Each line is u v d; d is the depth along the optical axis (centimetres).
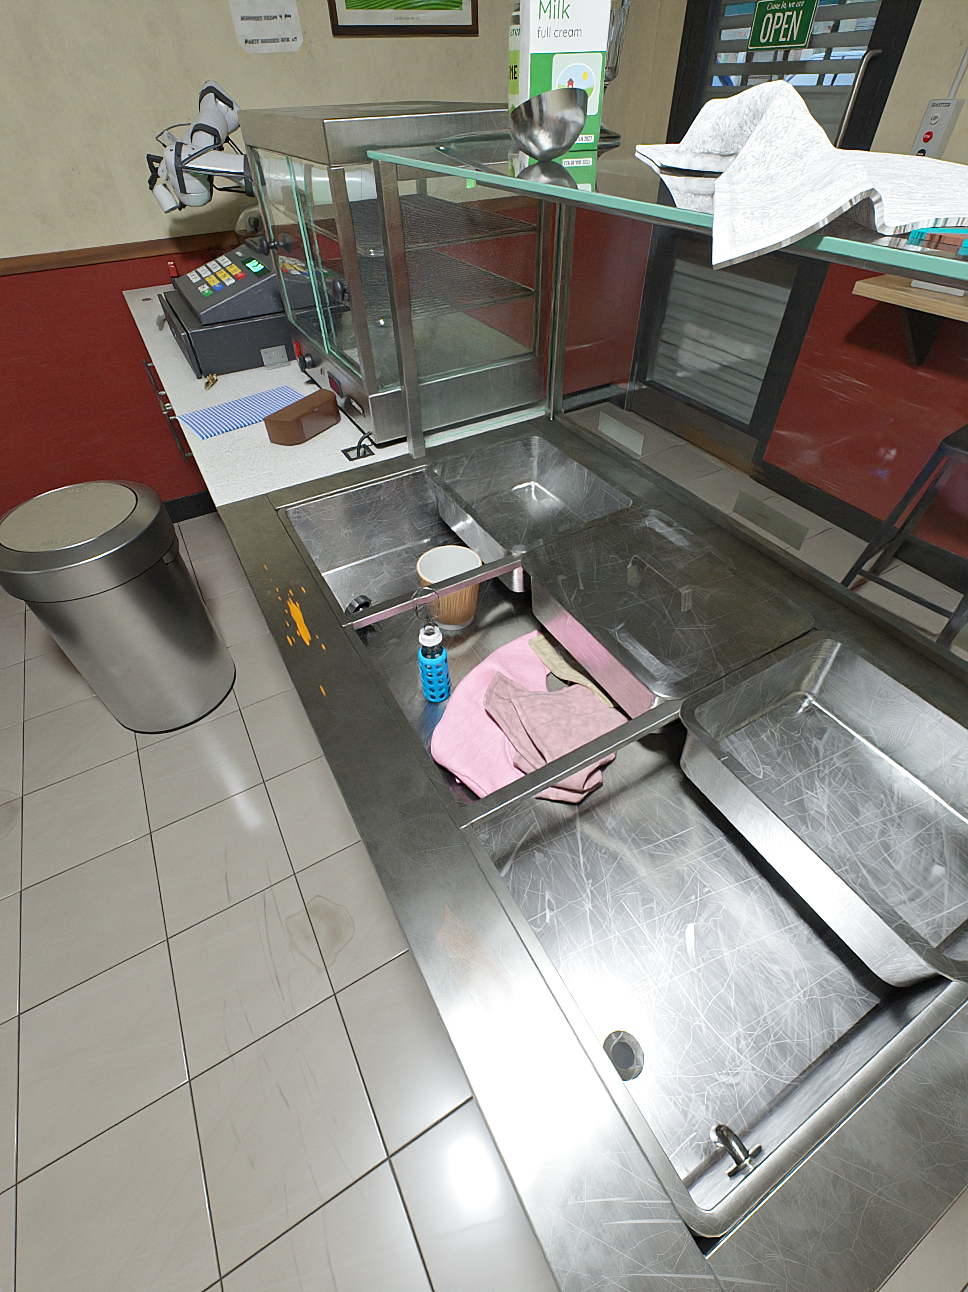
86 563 130.6
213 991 124.6
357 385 104.8
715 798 64.5
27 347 197.1
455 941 47.1
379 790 57.3
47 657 199.1
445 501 103.1
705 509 89.7
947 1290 91.8
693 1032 54.7
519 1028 42.7
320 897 138.3
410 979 125.3
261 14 176.8
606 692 80.3
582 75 64.8
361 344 95.5
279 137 92.7
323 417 114.1
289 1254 96.4
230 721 177.1
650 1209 35.8
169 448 238.5
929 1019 42.5
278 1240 97.6
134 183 185.7
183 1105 110.8
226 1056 116.3
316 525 99.9
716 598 76.1
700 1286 33.5
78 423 217.6
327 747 61.1
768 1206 35.7
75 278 192.5
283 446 111.5
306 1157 105.1
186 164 134.3
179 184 137.0
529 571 81.0
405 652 91.8
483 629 95.1
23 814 156.2
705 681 65.6
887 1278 33.5
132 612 145.4
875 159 52.8
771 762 69.1
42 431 213.6
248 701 182.6
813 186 35.7
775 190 39.6
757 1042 54.1
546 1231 35.2
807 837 52.4
